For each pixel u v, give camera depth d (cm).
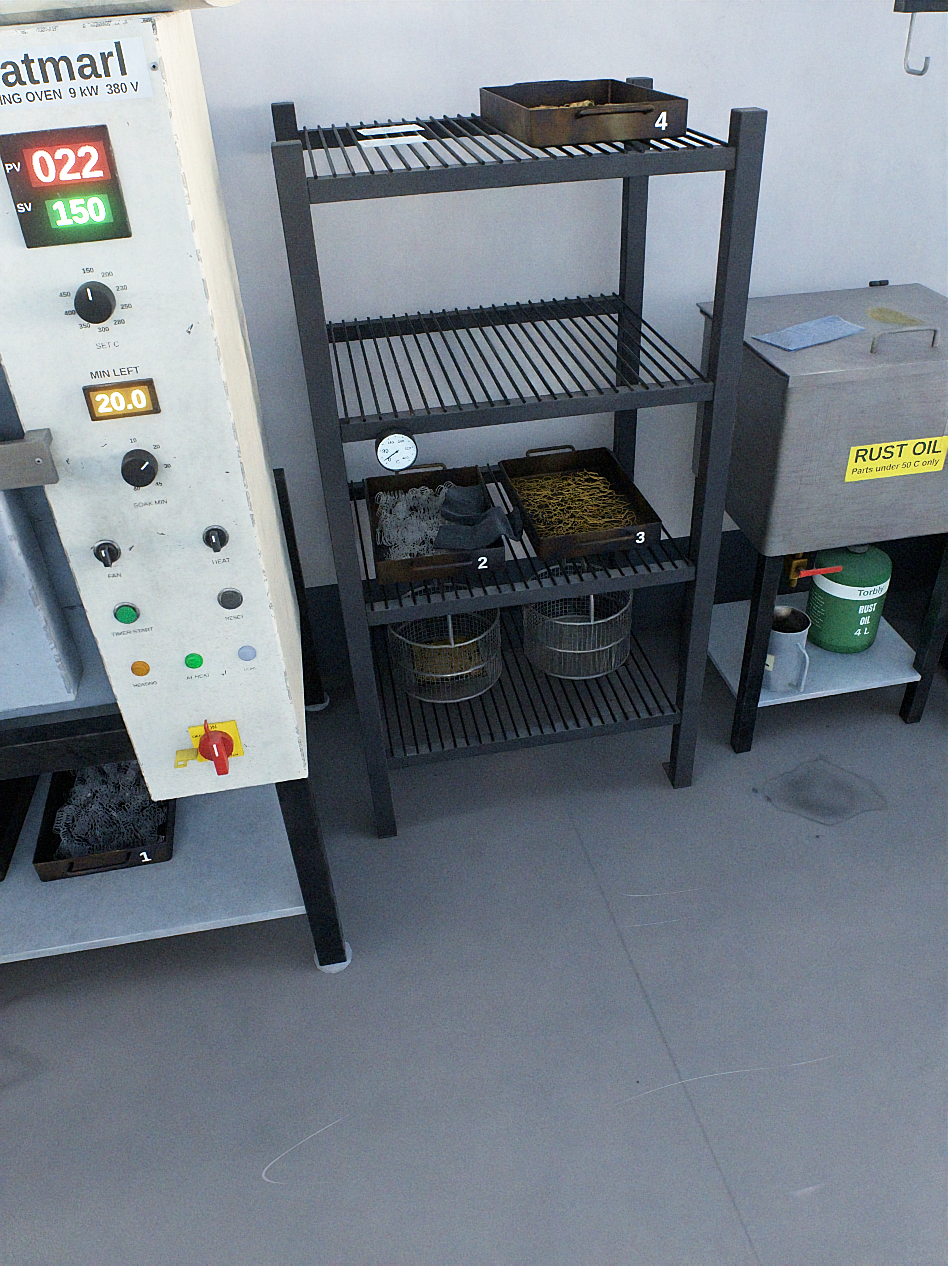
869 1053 153.0
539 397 147.4
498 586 167.7
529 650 209.2
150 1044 160.3
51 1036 162.1
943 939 169.8
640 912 178.3
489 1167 141.4
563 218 187.2
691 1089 149.8
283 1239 134.2
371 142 143.1
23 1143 146.8
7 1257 133.0
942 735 213.3
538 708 227.6
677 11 169.2
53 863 164.8
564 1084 151.6
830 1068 151.3
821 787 202.2
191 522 113.2
